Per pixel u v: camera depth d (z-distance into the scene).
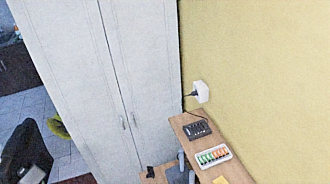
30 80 3.464
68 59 1.065
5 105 3.314
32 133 1.480
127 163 1.687
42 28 0.936
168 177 1.332
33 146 1.504
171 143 1.732
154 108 1.457
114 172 1.697
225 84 0.899
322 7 0.401
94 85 1.202
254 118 0.758
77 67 1.107
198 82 1.111
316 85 0.469
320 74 0.451
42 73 1.053
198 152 0.998
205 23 0.916
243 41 0.699
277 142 0.663
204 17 0.908
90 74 1.156
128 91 1.307
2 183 1.180
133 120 1.407
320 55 0.438
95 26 1.024
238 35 0.716
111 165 1.636
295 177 0.613
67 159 2.448
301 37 0.475
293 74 0.531
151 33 1.149
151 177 1.407
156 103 1.438
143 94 1.359
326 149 0.481
